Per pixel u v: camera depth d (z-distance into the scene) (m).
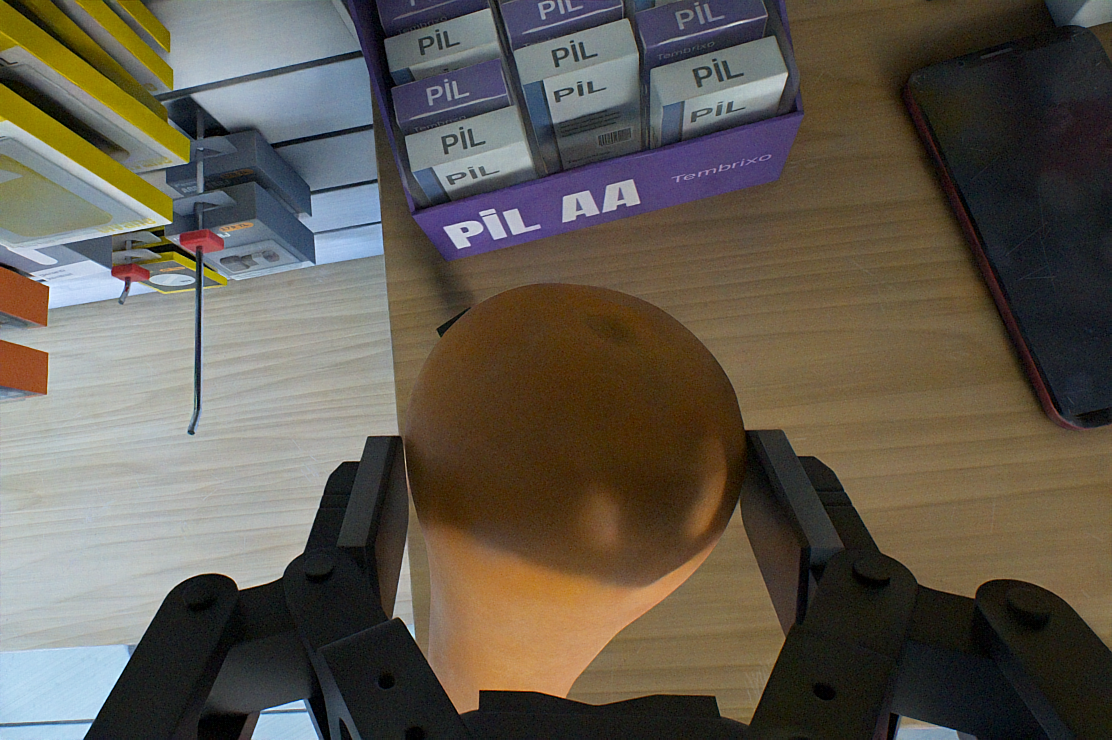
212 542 0.896
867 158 0.374
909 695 0.128
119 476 0.943
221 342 0.958
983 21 0.379
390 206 0.425
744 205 0.382
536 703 0.117
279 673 0.139
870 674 0.108
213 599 0.138
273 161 0.645
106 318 1.003
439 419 0.162
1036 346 0.330
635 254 0.388
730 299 0.372
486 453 0.153
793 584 0.143
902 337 0.351
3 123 0.338
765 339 0.364
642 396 0.155
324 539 0.157
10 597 0.935
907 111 0.376
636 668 0.341
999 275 0.340
